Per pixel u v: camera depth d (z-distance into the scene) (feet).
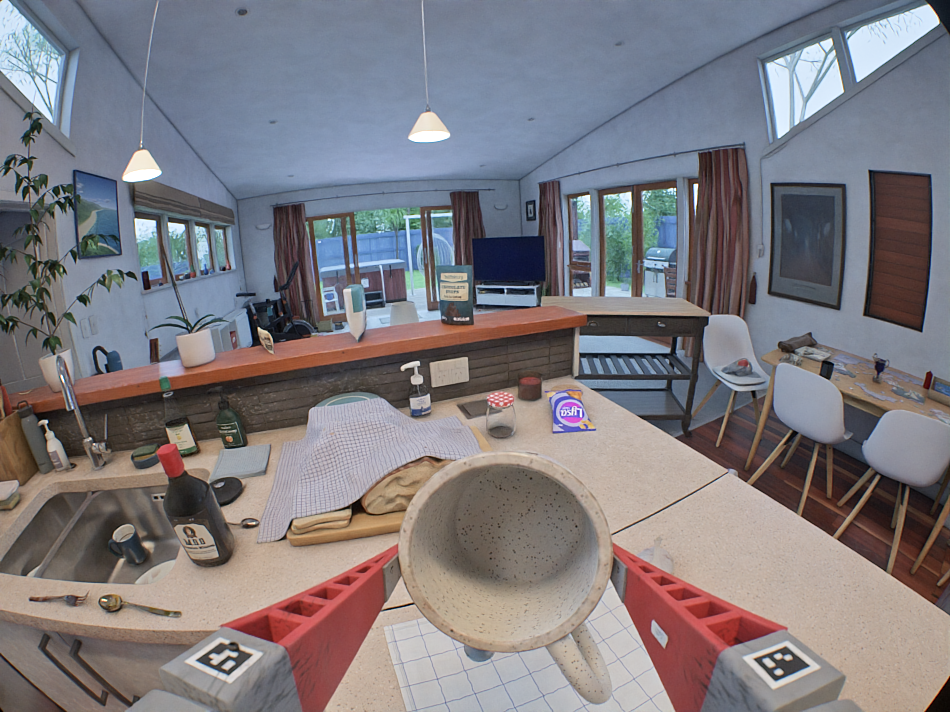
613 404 3.429
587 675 0.372
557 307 4.373
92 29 3.427
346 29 7.393
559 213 19.956
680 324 7.109
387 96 11.520
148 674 1.237
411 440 2.359
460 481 0.572
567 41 8.801
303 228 20.114
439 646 1.299
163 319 9.261
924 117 3.019
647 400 8.704
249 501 2.255
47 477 2.110
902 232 4.861
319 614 0.257
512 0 6.932
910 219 4.531
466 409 3.550
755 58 7.145
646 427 2.950
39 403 2.191
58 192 2.209
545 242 21.356
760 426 5.869
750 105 8.120
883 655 0.568
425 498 0.472
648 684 0.988
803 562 1.289
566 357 4.120
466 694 1.071
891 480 4.370
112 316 6.414
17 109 2.277
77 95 3.845
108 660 1.120
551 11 7.365
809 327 8.237
